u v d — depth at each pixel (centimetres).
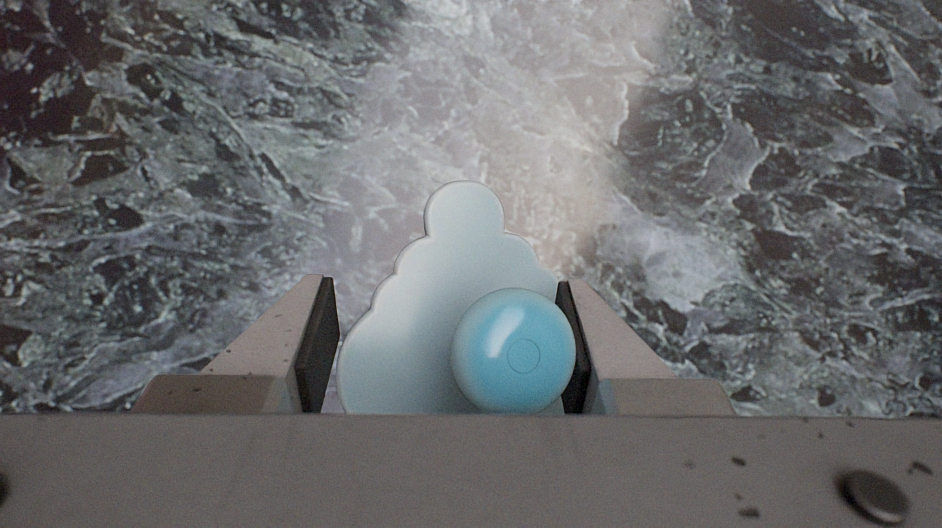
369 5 35.6
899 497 6.0
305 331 10.3
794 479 6.3
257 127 33.9
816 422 7.0
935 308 39.9
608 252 36.6
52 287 31.5
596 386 9.5
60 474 5.9
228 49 34.1
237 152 33.6
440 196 12.7
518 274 13.1
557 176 36.5
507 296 9.7
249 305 33.0
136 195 32.6
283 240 33.6
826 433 6.9
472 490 6.0
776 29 39.9
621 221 36.9
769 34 39.7
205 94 33.6
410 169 35.1
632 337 10.4
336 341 12.2
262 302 33.1
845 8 40.8
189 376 8.6
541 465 6.3
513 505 5.9
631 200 37.2
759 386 37.4
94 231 32.1
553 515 5.8
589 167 36.9
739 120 38.8
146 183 32.7
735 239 38.0
